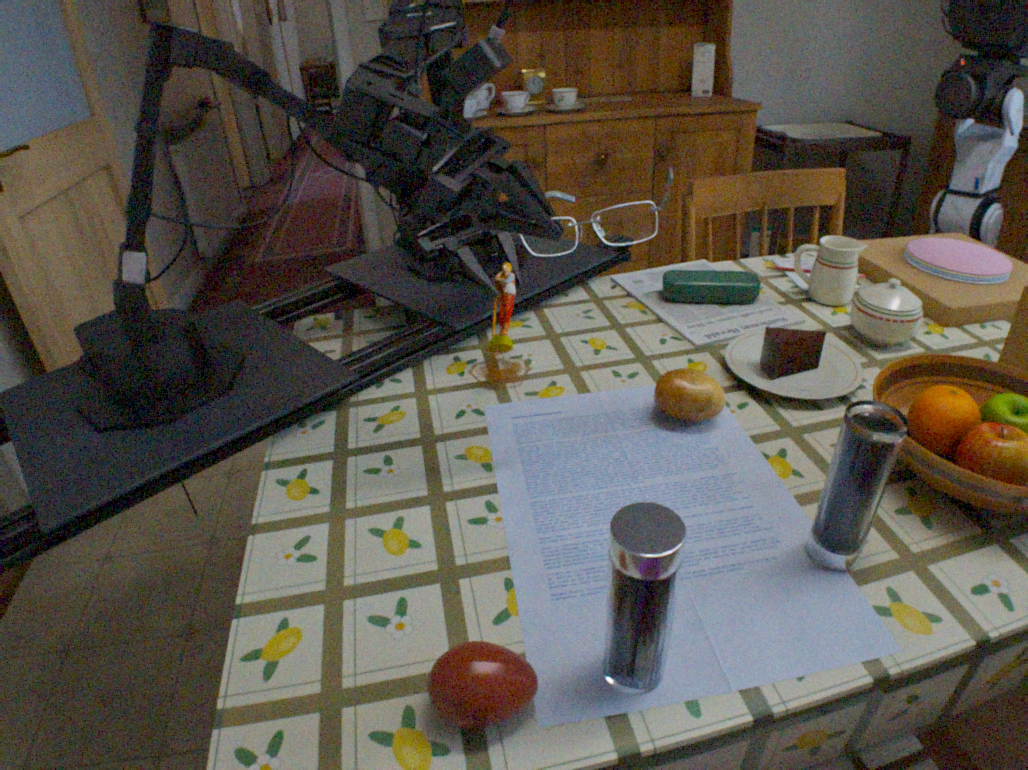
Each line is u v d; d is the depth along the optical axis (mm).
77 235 1787
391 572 558
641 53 2290
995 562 514
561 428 732
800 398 756
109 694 1229
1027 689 683
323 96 9255
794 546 554
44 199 1593
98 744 1130
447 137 516
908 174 2839
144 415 704
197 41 603
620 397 780
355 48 2118
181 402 724
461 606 524
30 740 1130
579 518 604
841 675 441
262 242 3802
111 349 698
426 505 635
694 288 969
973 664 724
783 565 536
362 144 549
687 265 1129
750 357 830
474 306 927
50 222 1638
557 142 2004
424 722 434
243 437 722
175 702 1215
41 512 576
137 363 696
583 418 746
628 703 437
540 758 407
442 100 511
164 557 1575
